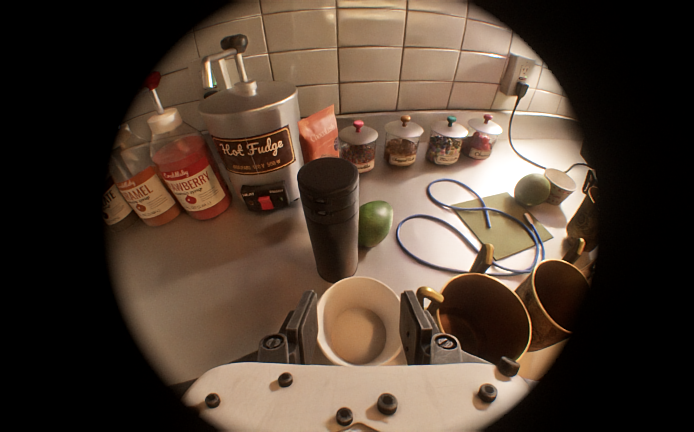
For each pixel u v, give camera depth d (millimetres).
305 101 527
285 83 371
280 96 319
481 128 501
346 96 534
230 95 317
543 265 229
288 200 407
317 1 376
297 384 53
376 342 270
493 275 331
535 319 196
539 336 198
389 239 388
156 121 289
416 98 563
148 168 347
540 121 625
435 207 443
